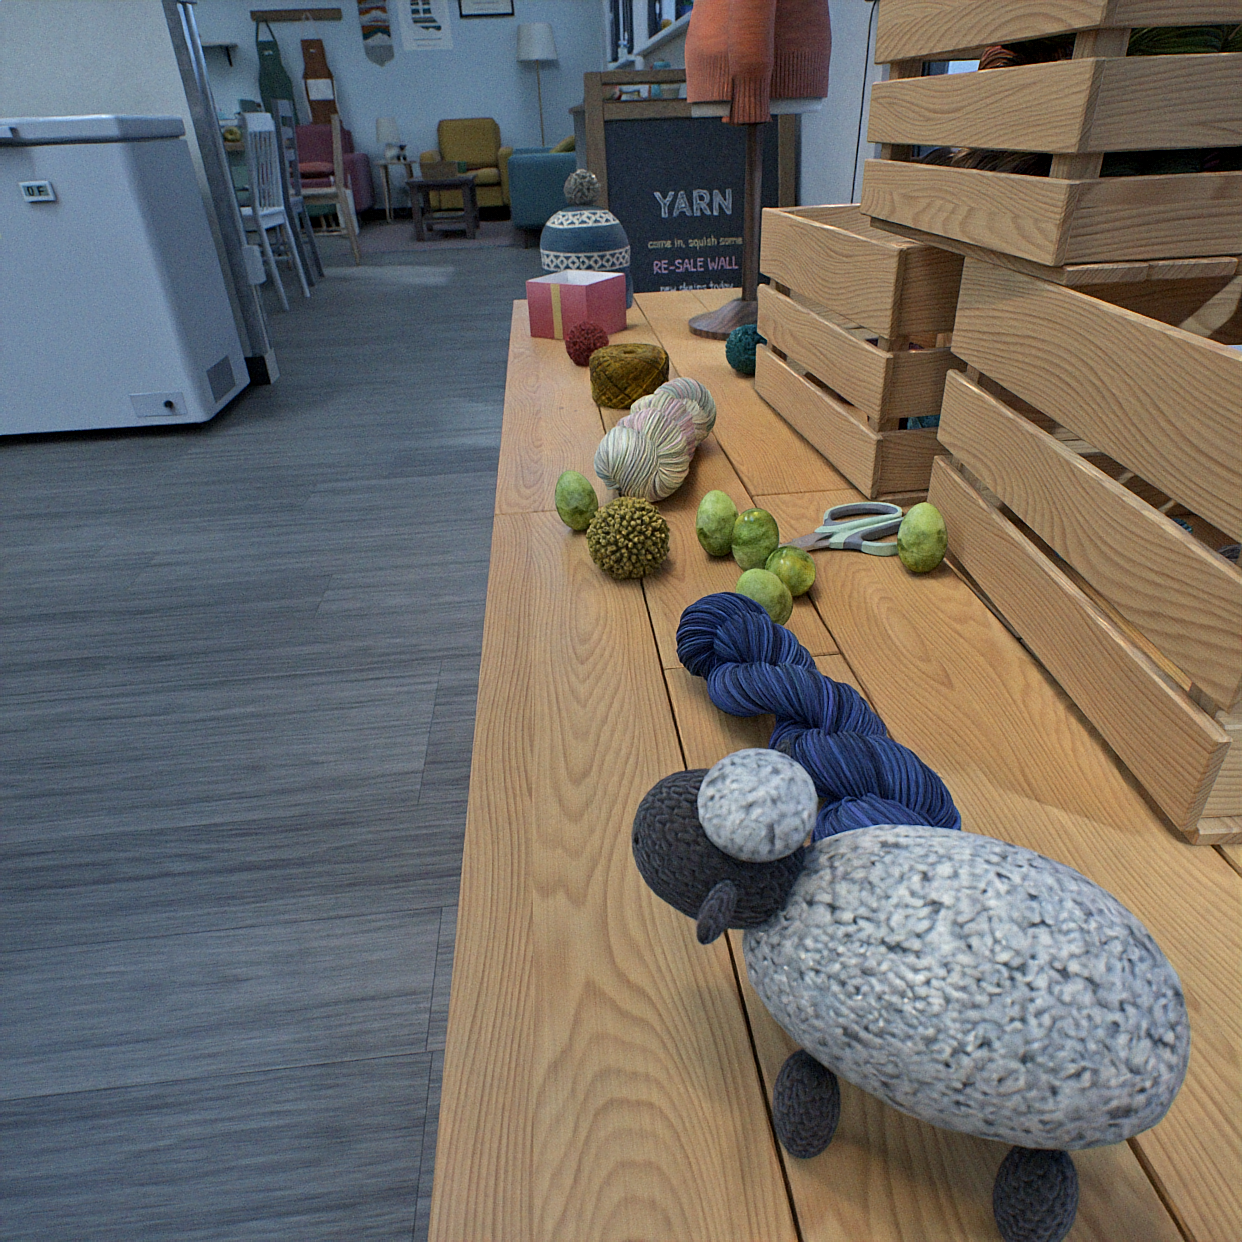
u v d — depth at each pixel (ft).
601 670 1.995
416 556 5.917
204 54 25.086
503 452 3.340
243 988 2.976
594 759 1.719
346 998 2.927
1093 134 1.654
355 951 3.093
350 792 3.836
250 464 7.686
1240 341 2.266
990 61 2.240
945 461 2.419
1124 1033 0.778
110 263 7.621
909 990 0.822
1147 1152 1.042
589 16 25.555
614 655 2.049
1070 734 1.733
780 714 1.621
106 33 8.290
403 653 4.833
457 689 4.505
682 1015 1.223
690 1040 1.189
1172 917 1.338
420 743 4.122
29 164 7.184
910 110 2.328
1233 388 1.266
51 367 8.012
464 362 10.693
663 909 1.388
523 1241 0.983
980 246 2.021
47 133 7.077
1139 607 1.520
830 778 1.404
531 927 1.366
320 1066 2.718
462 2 25.050
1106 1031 0.776
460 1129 1.095
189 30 8.474
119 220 7.459
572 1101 1.122
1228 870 1.415
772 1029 1.199
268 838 3.604
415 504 6.732
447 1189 1.034
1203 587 1.351
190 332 8.171
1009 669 1.939
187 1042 2.806
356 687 4.555
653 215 7.576
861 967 0.852
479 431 8.272
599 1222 0.997
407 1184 2.405
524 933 1.357
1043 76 1.717
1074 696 1.754
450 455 7.701
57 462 7.927
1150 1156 1.038
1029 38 1.761
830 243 2.794
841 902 0.891
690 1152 1.061
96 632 5.164
